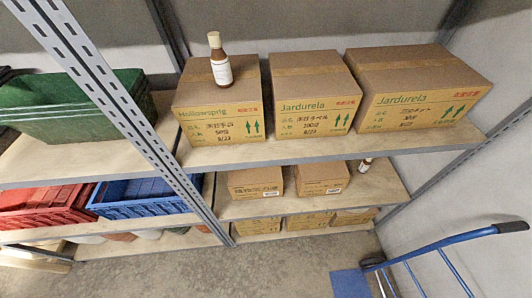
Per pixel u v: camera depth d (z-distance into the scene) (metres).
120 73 0.731
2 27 0.739
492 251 0.809
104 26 0.768
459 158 0.882
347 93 0.624
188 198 0.873
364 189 1.240
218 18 0.784
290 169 1.339
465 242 0.918
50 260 1.425
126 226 1.116
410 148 0.736
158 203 1.018
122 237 1.449
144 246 1.564
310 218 1.409
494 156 0.774
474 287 0.894
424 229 1.158
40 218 1.049
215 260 1.584
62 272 1.498
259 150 0.736
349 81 0.665
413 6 0.817
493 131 0.743
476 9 0.795
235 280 1.499
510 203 0.735
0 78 0.742
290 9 0.783
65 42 0.357
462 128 0.793
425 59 0.749
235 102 0.604
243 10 0.771
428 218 1.122
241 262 1.573
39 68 0.867
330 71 0.704
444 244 0.756
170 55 0.855
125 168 0.693
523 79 0.671
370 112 0.692
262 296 1.436
